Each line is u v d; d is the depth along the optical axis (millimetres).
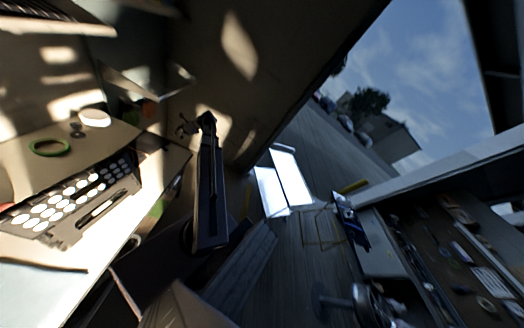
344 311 1822
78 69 611
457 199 2206
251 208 1946
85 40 579
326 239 2517
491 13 1667
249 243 426
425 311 1998
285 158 1996
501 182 2066
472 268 1819
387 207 2903
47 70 521
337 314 1736
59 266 416
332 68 1065
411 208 2629
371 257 2424
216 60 1127
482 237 1772
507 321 1489
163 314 155
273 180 2279
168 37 1023
